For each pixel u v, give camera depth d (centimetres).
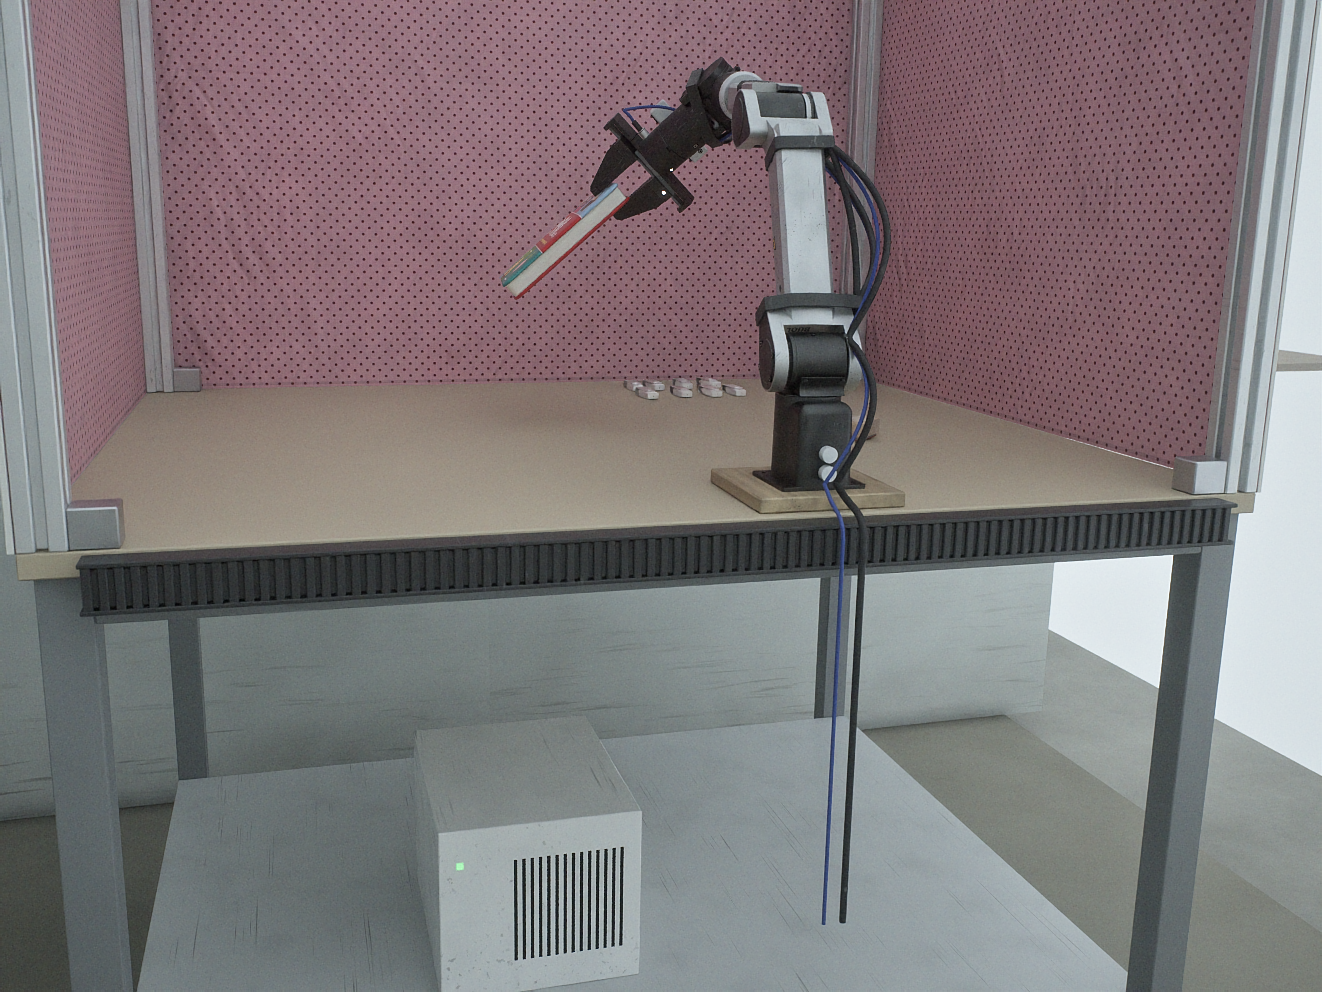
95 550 103.8
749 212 218.8
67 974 193.3
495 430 165.8
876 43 214.5
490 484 132.2
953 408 193.1
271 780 207.5
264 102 194.0
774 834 192.1
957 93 191.2
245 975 154.2
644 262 215.6
